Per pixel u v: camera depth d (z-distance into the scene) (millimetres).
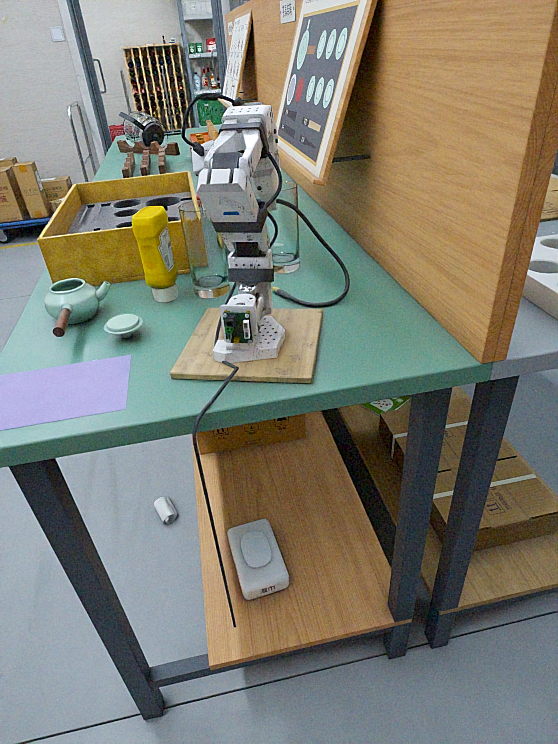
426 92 623
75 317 751
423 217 686
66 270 863
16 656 1136
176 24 7081
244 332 582
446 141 595
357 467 1560
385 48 716
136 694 943
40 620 1206
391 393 601
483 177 534
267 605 1031
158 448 1698
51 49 3568
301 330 682
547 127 455
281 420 1402
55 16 3471
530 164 472
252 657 952
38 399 603
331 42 835
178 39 7183
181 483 1554
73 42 3561
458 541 867
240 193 503
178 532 1397
